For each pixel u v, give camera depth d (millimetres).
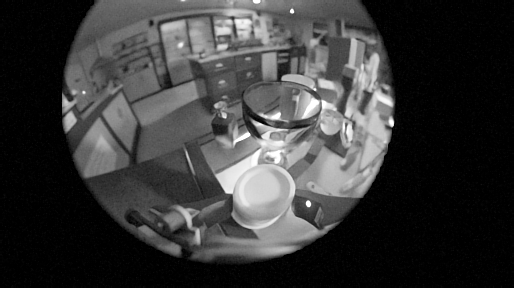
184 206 60
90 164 352
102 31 1489
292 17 5071
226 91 1779
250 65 1808
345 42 285
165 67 3425
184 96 2717
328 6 2029
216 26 3667
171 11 2646
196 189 183
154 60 3137
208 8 3225
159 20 2475
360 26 2115
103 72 2234
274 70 2143
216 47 3820
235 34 3995
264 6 3461
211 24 3473
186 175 214
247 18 4057
